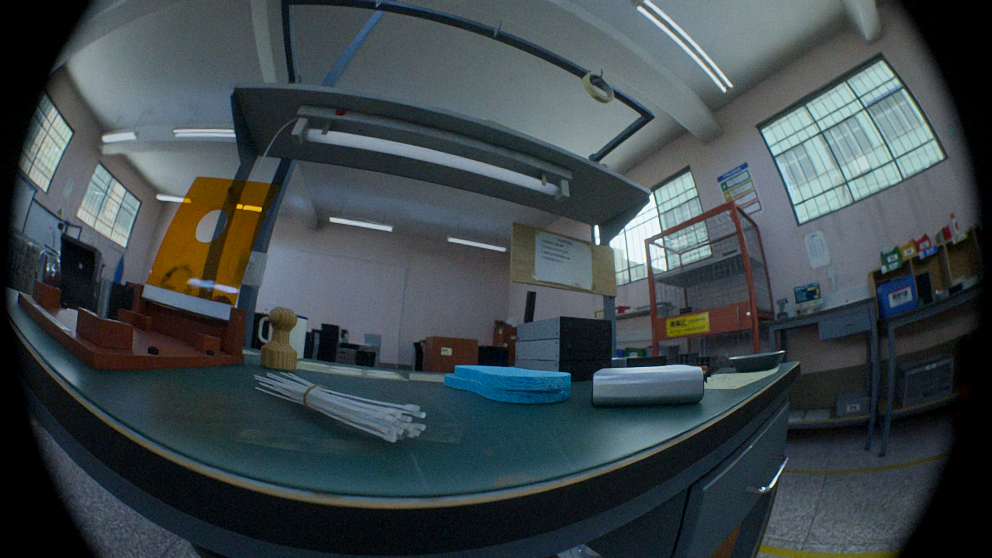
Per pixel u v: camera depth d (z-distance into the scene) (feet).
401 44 6.453
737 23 3.840
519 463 0.353
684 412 0.572
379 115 1.637
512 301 22.299
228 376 0.544
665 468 0.368
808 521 1.026
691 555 0.412
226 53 4.604
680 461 0.387
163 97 4.536
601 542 0.685
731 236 7.072
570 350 1.692
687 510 0.483
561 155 2.048
